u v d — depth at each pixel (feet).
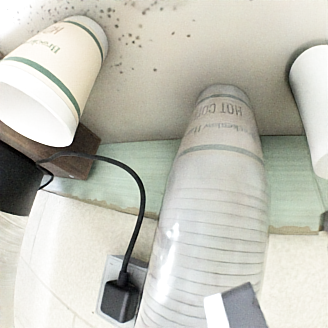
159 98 0.603
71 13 0.325
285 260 0.456
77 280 0.743
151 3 0.300
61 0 0.283
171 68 0.472
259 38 0.319
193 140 0.407
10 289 0.566
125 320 0.403
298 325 0.310
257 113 0.553
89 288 0.696
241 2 0.255
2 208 0.584
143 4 0.304
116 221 0.818
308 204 0.462
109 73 0.528
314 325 0.274
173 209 0.339
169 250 0.305
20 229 0.721
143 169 0.828
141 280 0.514
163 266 0.290
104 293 0.461
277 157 0.583
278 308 0.383
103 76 0.544
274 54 0.342
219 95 0.454
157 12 0.320
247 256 0.259
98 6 0.311
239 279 0.240
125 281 0.482
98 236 0.821
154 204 0.717
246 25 0.301
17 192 0.679
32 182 0.796
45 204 1.165
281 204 0.507
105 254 0.755
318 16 0.201
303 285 0.383
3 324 0.375
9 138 0.533
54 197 1.145
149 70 0.493
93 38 0.343
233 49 0.369
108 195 0.848
